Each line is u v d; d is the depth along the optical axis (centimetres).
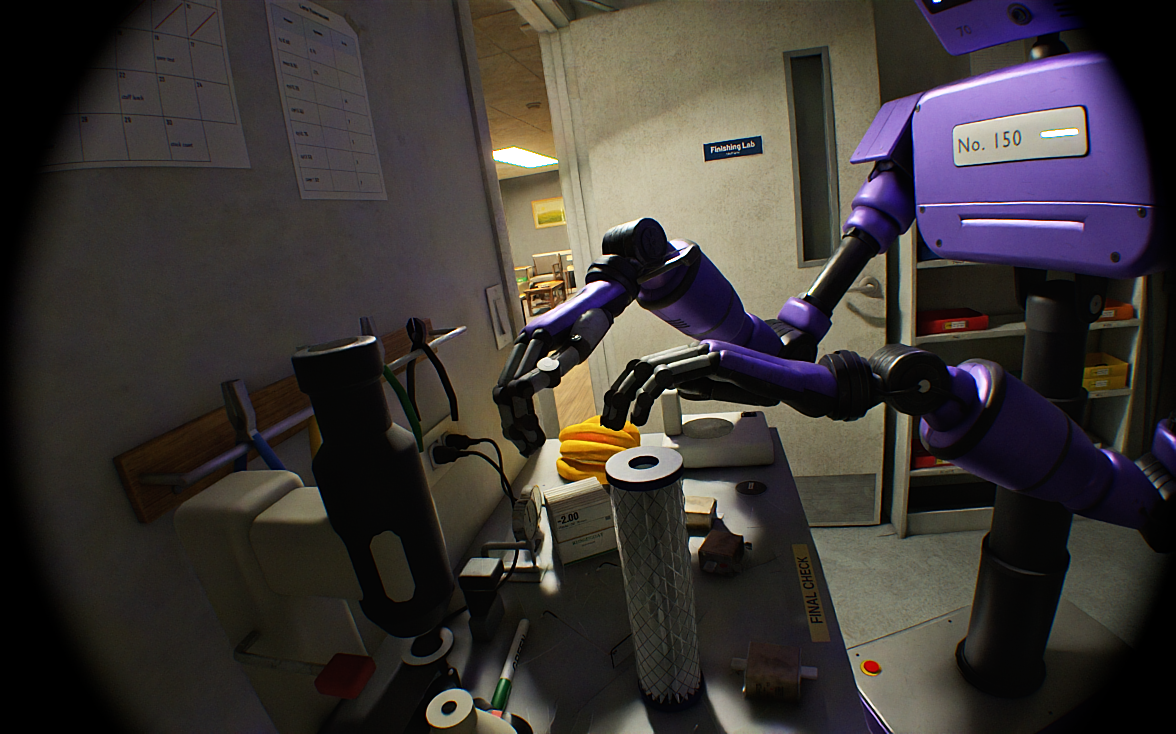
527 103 449.7
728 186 181.9
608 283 78.8
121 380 31.8
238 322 42.2
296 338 48.8
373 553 24.8
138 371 33.1
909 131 99.0
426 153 75.6
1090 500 59.9
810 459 206.5
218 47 39.8
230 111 41.4
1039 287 83.0
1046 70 64.4
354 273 58.0
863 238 107.5
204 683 35.0
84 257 29.4
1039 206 72.4
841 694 45.7
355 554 25.0
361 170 60.0
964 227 88.2
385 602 25.7
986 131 78.1
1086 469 58.1
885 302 182.2
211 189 39.8
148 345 34.0
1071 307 78.2
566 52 183.6
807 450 205.6
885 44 167.8
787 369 61.9
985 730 92.7
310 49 51.4
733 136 176.4
